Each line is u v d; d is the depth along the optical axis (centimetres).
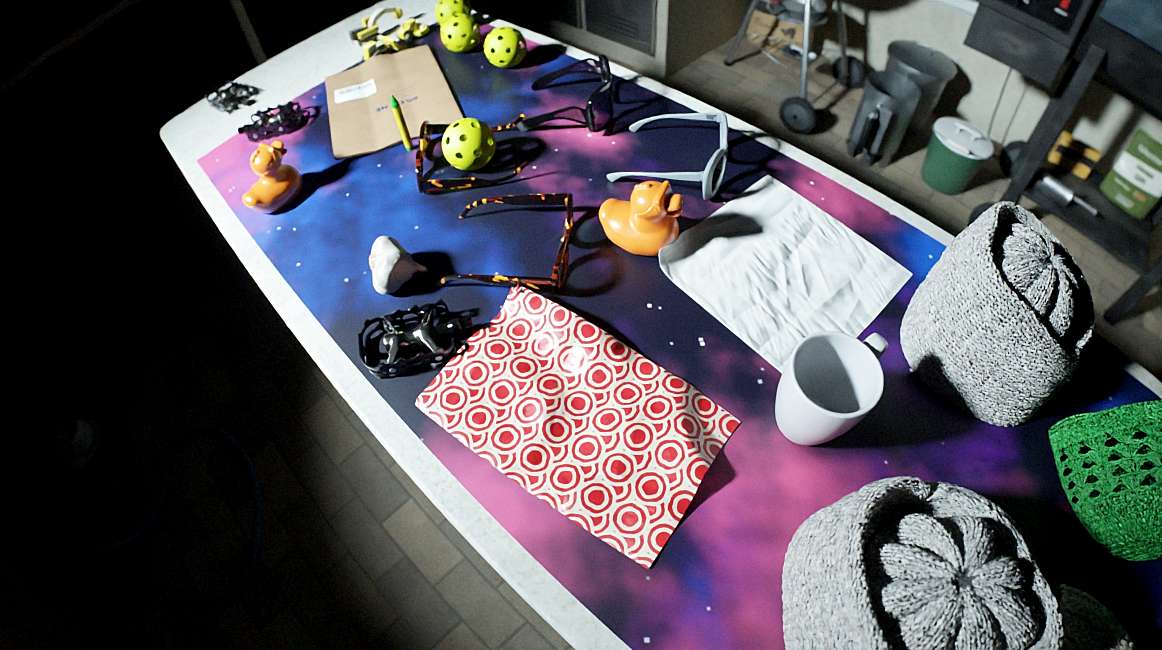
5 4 292.8
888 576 31.9
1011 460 46.2
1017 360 42.0
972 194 169.4
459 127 69.9
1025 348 40.8
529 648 102.3
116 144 231.6
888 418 50.4
